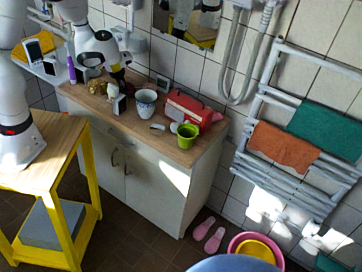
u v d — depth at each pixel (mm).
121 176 1771
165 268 1783
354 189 1354
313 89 1205
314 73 1167
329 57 1106
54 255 1621
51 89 2356
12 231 1840
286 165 1359
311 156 1256
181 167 1382
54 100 2435
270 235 1874
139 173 1631
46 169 1143
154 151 1433
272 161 1533
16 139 1107
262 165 1460
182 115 1396
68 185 2103
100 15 1646
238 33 1252
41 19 1969
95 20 1689
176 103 1377
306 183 1488
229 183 1819
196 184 1549
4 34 893
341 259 1644
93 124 1617
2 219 1886
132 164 1620
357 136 1098
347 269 1627
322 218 1451
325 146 1191
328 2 1010
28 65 1708
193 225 1991
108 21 1636
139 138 1388
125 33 1561
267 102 1357
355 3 969
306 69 1176
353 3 972
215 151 1563
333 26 1041
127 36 1585
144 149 1472
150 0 1407
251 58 1193
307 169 1438
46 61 1620
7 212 1921
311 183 1470
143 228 1940
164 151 1334
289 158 1322
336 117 1108
